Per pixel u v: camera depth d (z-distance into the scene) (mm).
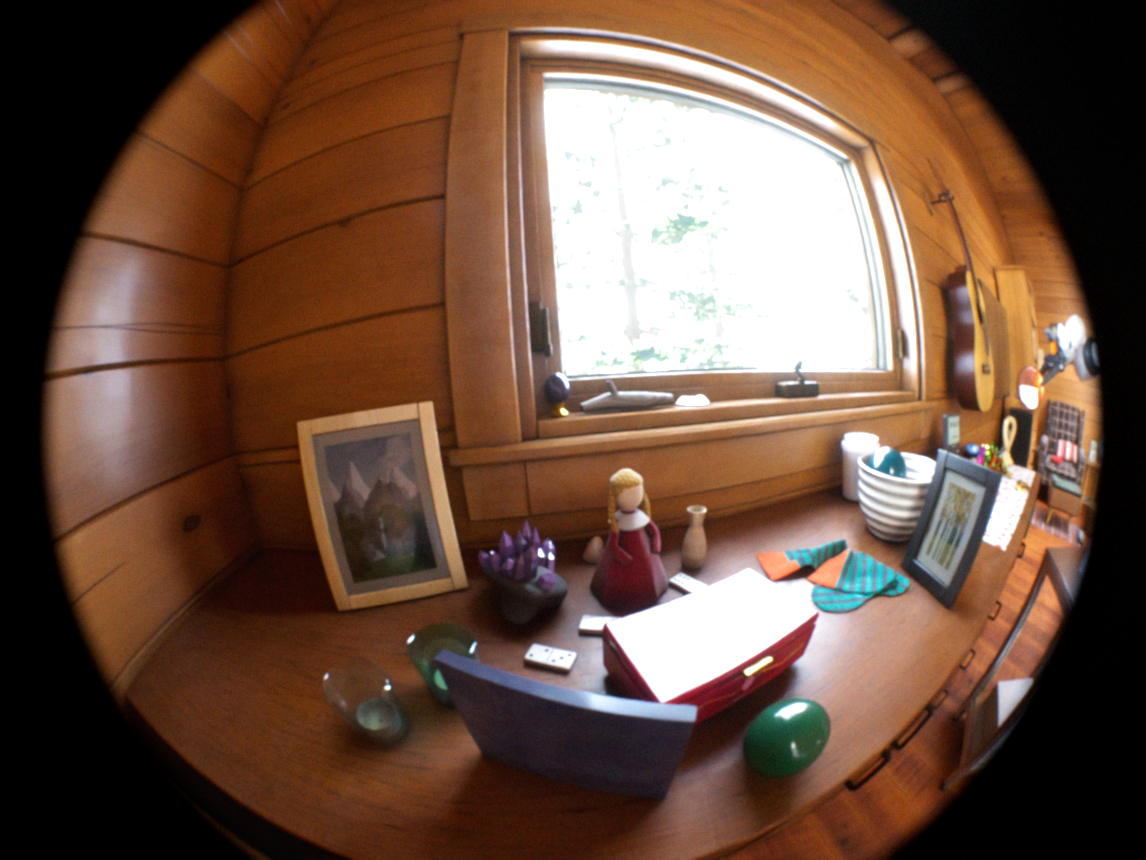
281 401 452
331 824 70
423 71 366
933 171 431
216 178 247
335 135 370
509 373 483
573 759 143
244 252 383
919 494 306
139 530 168
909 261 579
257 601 321
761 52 417
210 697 122
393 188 421
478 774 161
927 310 594
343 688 224
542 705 137
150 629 125
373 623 338
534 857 89
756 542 476
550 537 558
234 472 438
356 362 465
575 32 374
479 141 409
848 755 107
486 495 508
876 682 162
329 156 380
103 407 109
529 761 160
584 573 460
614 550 376
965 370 545
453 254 442
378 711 200
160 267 190
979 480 183
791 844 239
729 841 80
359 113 367
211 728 86
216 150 205
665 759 120
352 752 152
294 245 407
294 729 150
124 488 149
